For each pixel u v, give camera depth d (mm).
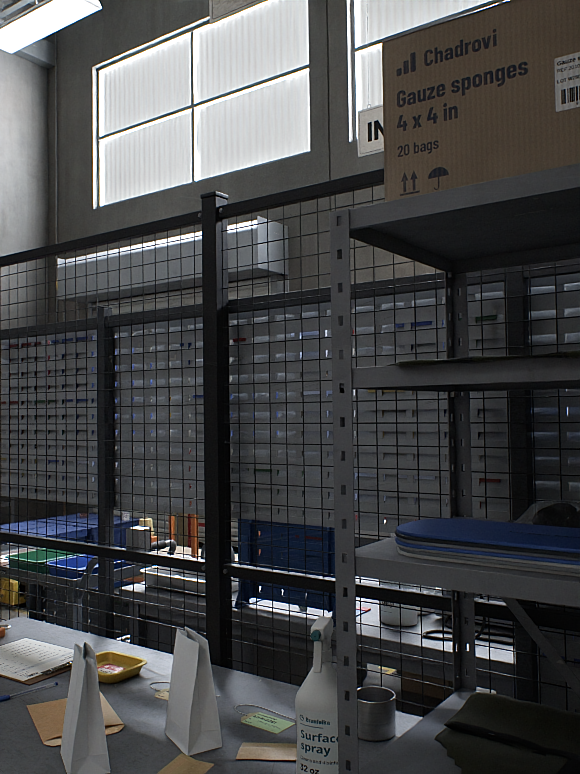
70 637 2083
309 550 1732
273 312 1907
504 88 1044
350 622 1083
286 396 1784
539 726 1241
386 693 1468
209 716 1386
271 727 1467
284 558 1969
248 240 6217
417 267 5778
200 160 7297
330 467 1796
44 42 8394
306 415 1852
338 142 6230
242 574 1836
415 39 1122
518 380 947
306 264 6399
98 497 2180
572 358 908
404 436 1690
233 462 1873
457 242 1324
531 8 1025
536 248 1384
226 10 2798
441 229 1227
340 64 6233
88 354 2337
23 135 8302
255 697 1626
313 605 1907
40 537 2330
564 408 1476
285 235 6486
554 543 974
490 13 1057
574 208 1109
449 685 3593
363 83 6222
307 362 1842
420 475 1656
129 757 1351
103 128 8182
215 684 1707
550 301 1495
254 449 1838
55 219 8468
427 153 1107
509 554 980
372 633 1753
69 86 8363
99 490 2220
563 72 999
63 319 8348
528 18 1027
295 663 2171
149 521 4851
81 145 8219
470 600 1452
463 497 1465
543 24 1015
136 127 7773
